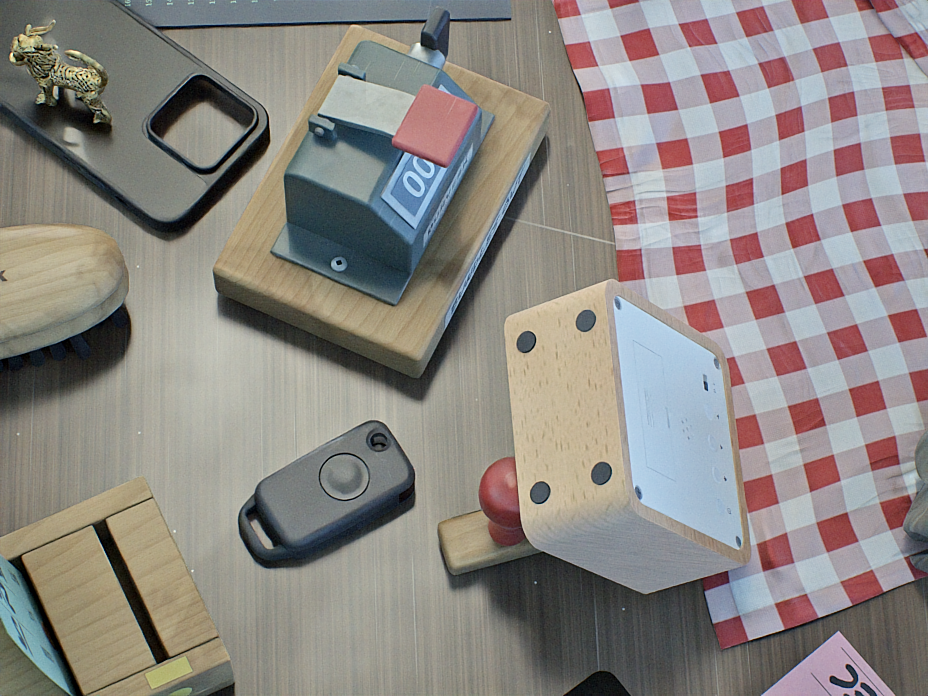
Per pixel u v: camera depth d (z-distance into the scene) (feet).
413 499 3.296
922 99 3.588
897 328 3.425
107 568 3.122
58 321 3.249
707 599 3.242
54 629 3.085
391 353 3.313
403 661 3.197
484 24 3.624
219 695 3.169
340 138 3.247
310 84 3.570
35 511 3.271
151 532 3.146
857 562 3.271
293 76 3.576
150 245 3.449
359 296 3.329
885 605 3.248
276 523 3.223
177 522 3.271
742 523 3.177
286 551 3.228
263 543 3.262
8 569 3.069
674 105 3.570
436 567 3.255
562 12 3.633
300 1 3.624
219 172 3.462
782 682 3.191
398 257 3.300
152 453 3.313
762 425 3.355
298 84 3.570
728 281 3.449
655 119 3.559
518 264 3.453
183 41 3.597
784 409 3.366
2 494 3.280
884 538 3.287
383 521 3.281
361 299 3.328
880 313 3.435
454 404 3.358
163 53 3.542
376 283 3.329
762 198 3.509
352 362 3.380
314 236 3.358
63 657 3.140
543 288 3.438
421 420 3.346
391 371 3.376
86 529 3.144
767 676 3.201
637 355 3.067
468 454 3.326
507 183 3.413
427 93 3.203
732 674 3.201
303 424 3.338
